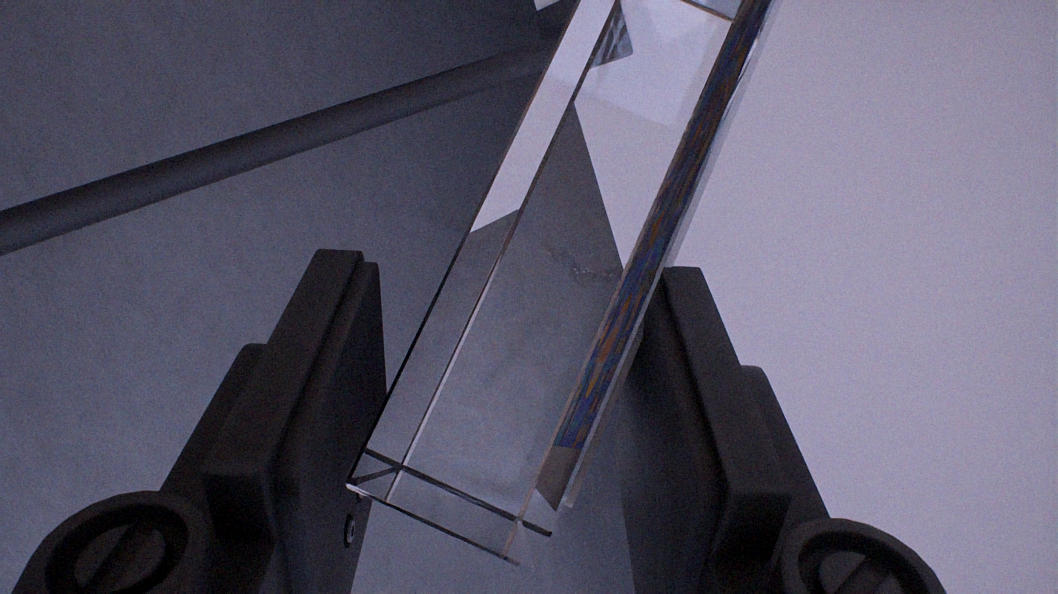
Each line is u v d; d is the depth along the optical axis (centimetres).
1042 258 32.9
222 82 51.3
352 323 7.7
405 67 59.3
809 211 41.3
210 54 50.8
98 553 5.3
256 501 5.8
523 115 8.4
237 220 52.3
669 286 8.4
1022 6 29.4
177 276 50.2
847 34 35.4
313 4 54.8
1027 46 29.9
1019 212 32.8
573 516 71.6
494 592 66.5
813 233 41.7
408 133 59.7
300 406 6.5
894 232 37.9
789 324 45.9
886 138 36.1
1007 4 29.8
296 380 6.6
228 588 5.7
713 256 48.4
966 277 35.9
